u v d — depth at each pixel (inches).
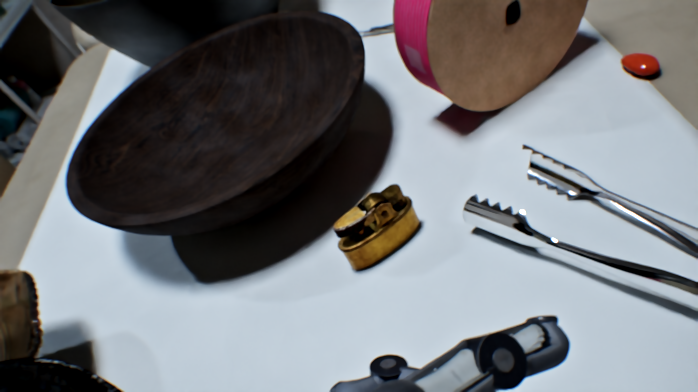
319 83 18.33
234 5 20.55
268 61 19.86
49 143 25.52
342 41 16.96
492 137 15.31
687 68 14.45
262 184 13.21
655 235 11.58
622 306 10.84
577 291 11.36
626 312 10.73
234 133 19.52
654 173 12.60
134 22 19.70
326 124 13.78
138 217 13.90
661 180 12.41
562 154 13.98
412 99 17.87
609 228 12.08
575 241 12.16
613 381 9.99
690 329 10.14
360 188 15.88
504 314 11.58
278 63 19.69
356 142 17.43
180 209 13.50
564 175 13.03
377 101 18.54
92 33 21.13
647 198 12.23
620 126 13.91
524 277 11.99
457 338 11.61
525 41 14.94
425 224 14.05
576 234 12.27
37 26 83.49
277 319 13.72
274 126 18.95
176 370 13.82
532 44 15.13
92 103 26.90
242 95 20.13
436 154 15.67
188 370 13.67
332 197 16.05
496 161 14.63
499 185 14.02
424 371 5.27
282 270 14.81
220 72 20.31
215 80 20.32
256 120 19.55
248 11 21.26
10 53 85.95
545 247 11.68
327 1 25.25
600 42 16.36
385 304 12.84
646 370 9.93
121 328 15.54
